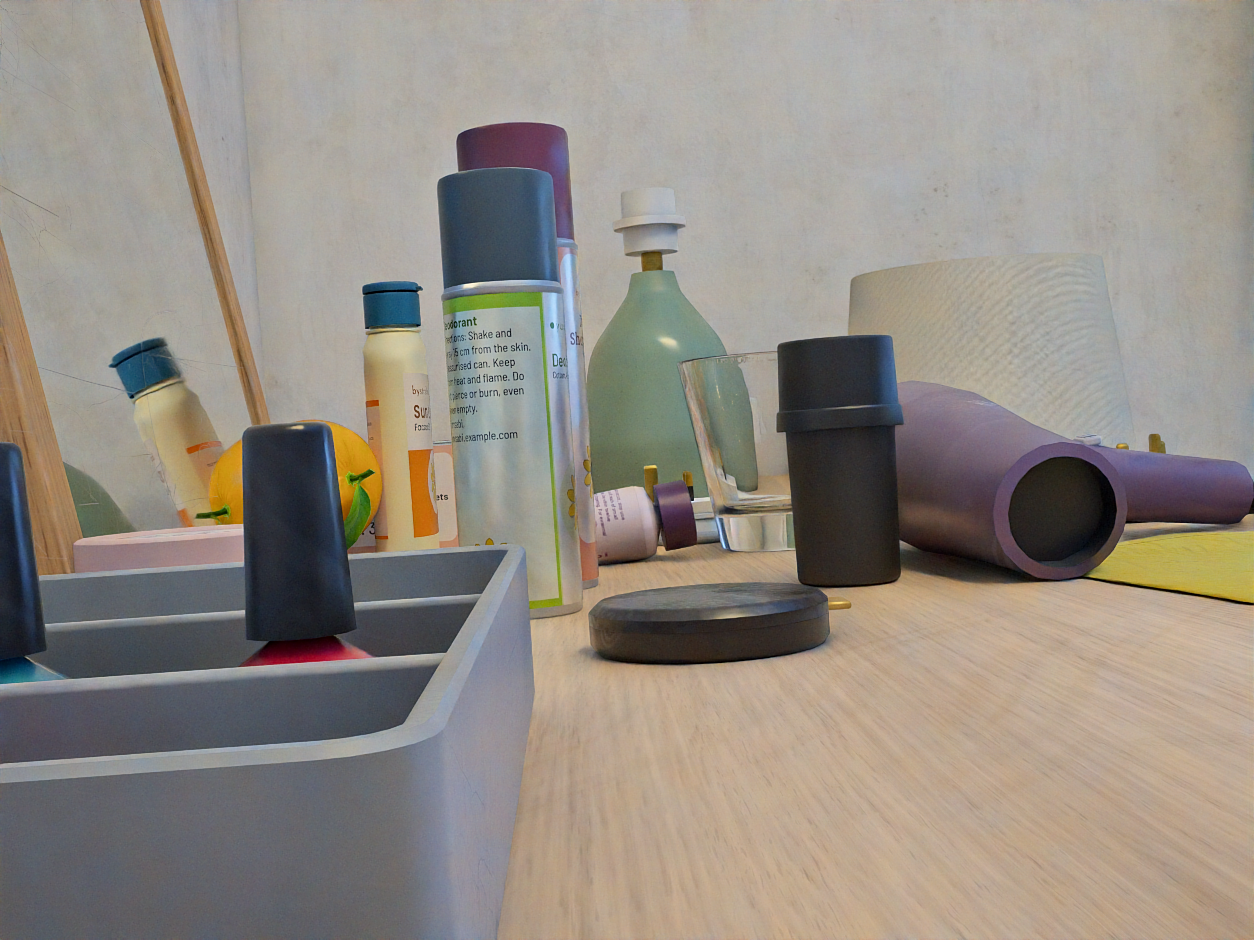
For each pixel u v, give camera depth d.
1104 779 0.253
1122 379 1.043
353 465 0.823
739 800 0.255
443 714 0.136
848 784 0.262
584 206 1.223
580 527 0.635
